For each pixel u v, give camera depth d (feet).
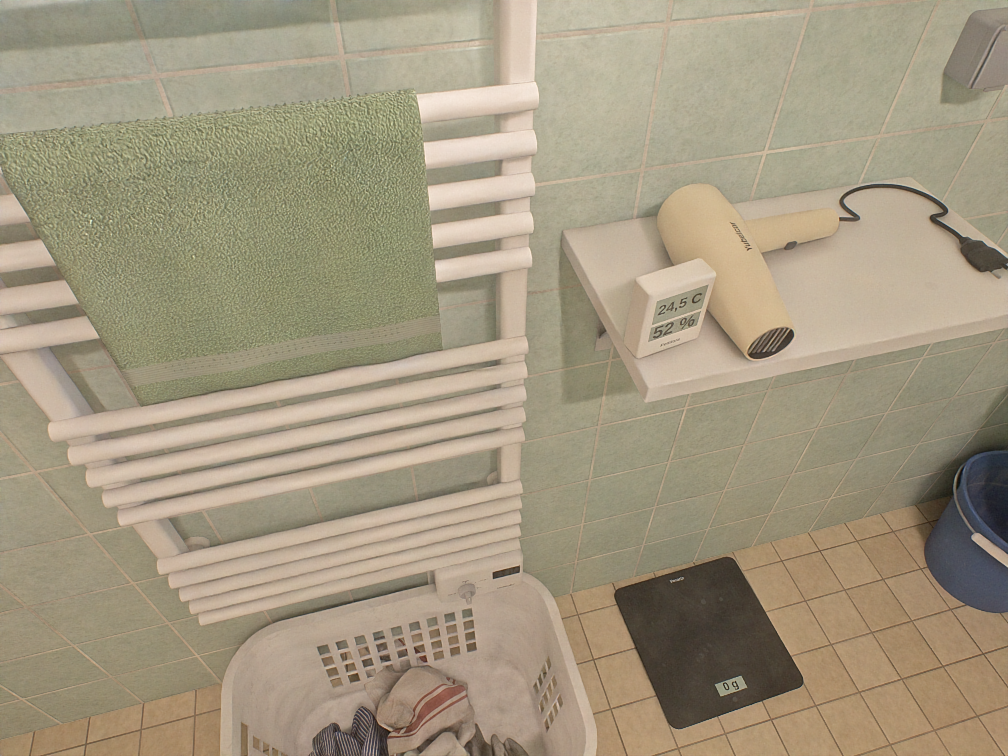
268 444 2.498
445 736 3.956
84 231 1.700
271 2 1.747
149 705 4.420
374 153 1.750
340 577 3.309
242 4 1.734
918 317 2.191
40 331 1.921
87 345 2.347
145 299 1.886
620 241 2.462
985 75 2.337
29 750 4.237
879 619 4.836
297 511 3.358
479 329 2.784
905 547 5.225
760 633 4.683
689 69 2.191
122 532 3.121
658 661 4.551
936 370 4.008
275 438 2.505
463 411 2.640
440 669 4.568
